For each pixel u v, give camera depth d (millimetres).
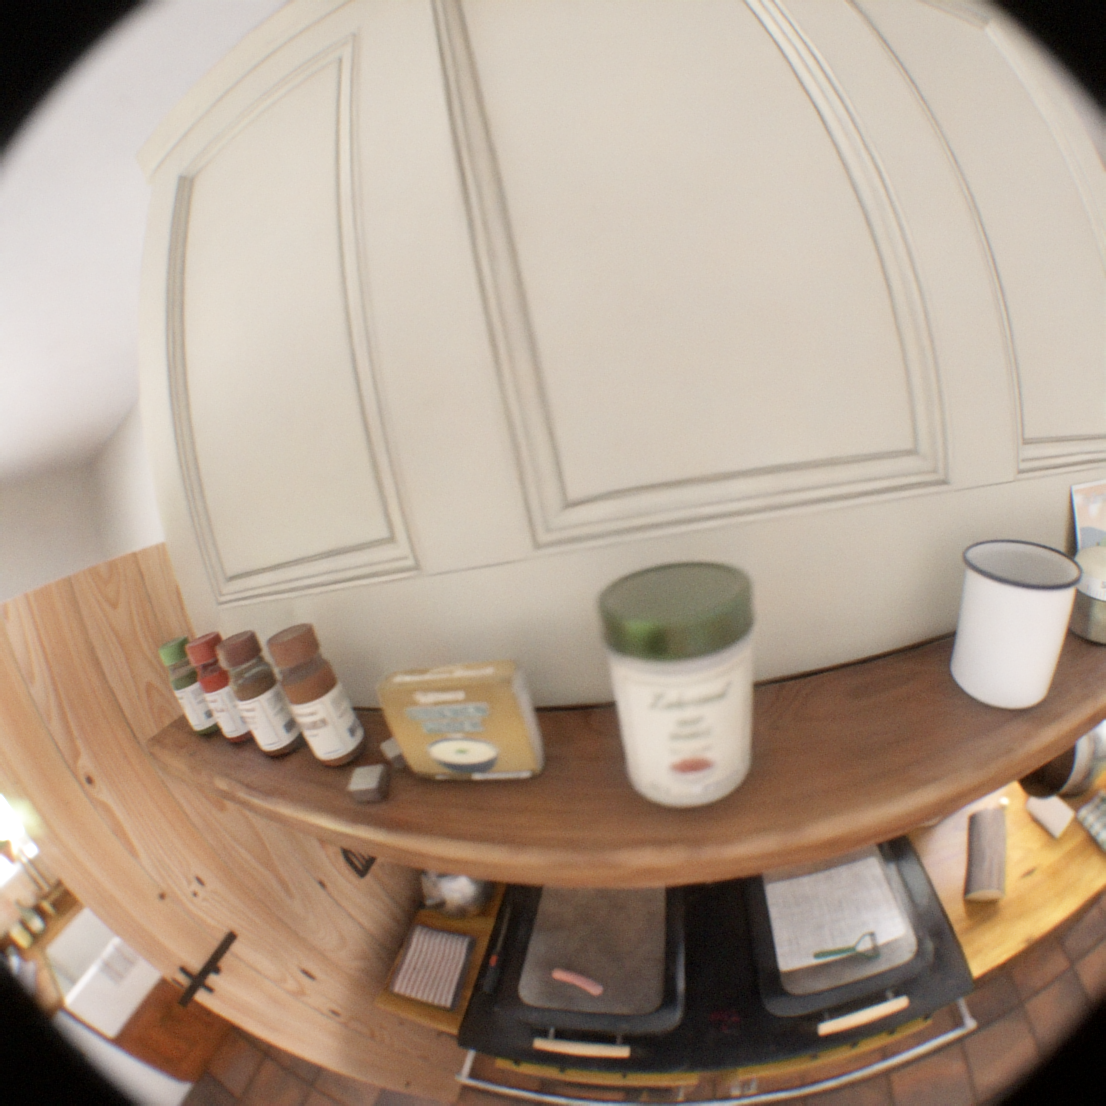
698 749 158
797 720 202
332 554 295
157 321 250
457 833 176
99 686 307
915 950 335
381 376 235
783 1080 428
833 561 221
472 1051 399
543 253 207
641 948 588
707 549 233
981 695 145
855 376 196
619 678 171
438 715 204
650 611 157
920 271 154
